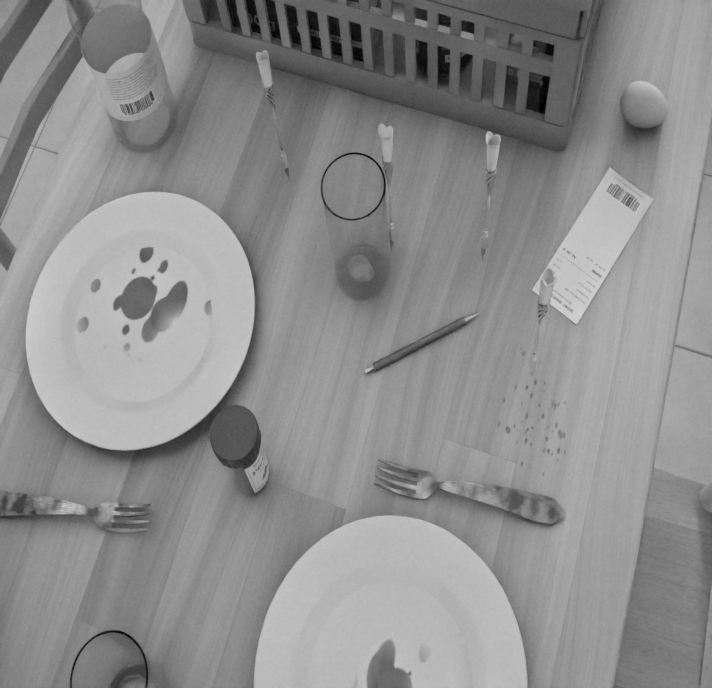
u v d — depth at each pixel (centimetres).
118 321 107.6
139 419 102.0
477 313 104.4
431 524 95.0
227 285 106.6
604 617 92.6
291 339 105.6
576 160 110.3
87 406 103.1
